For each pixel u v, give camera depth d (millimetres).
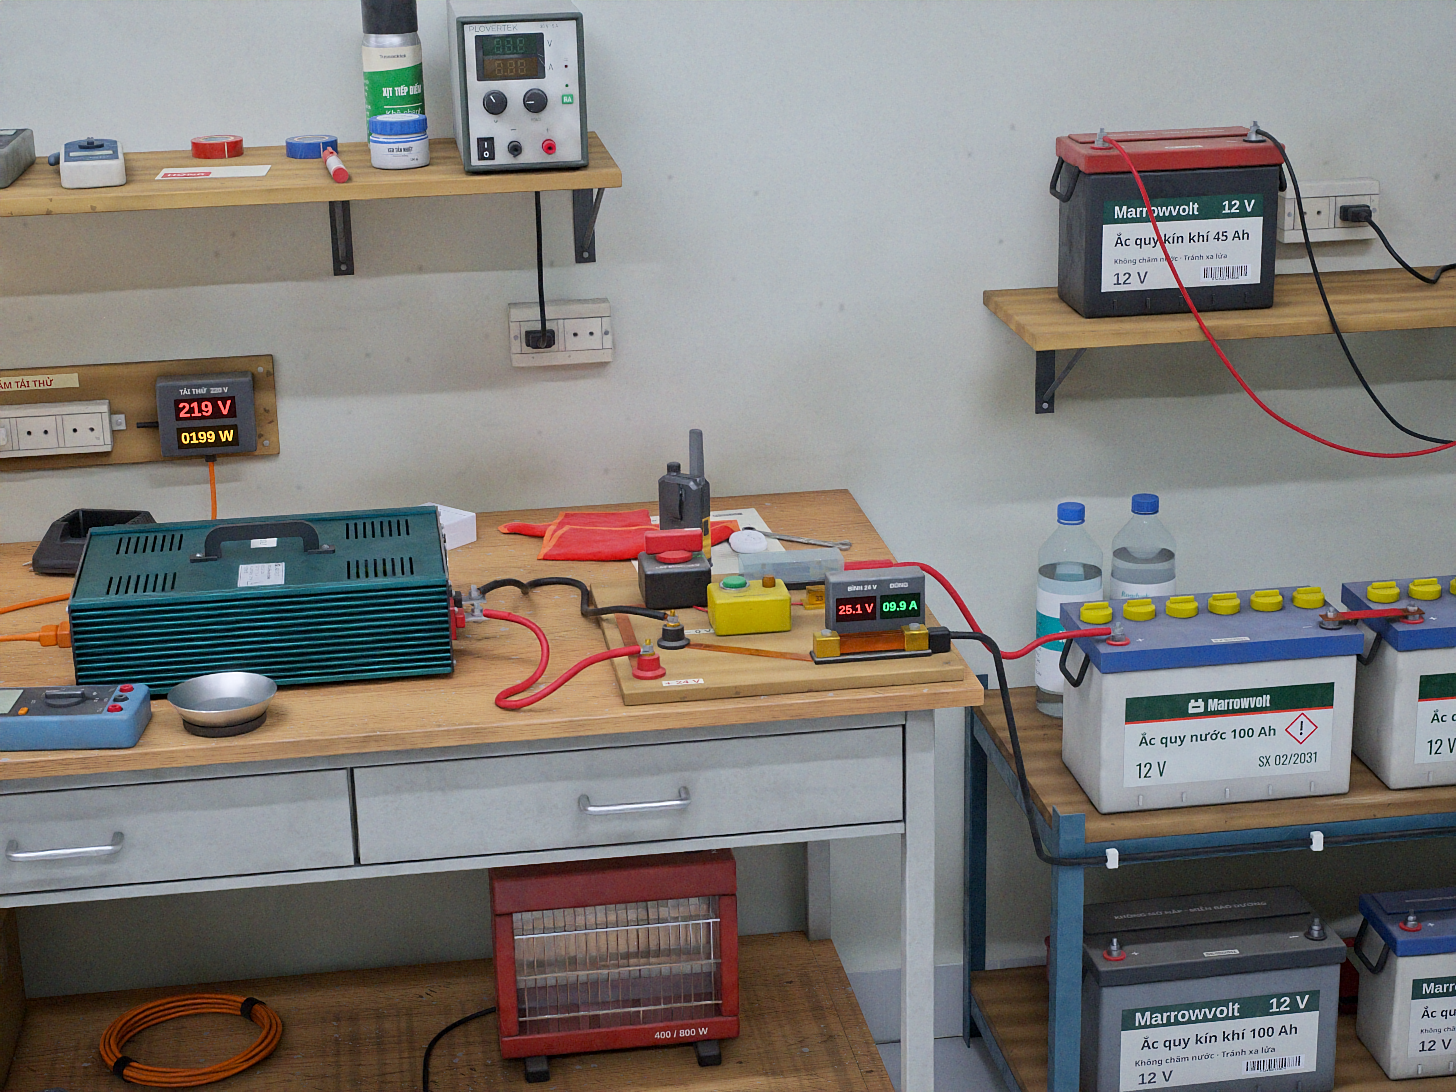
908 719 2592
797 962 3256
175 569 2627
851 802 2613
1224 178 2970
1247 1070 3086
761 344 3141
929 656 2592
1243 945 3057
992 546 3266
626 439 3152
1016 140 3110
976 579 3277
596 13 2991
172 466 3079
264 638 2558
